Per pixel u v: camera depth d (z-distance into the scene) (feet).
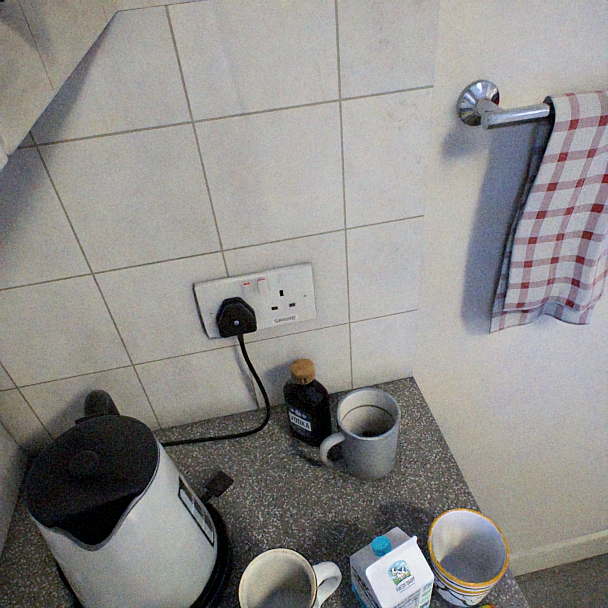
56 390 2.179
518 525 4.036
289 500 2.114
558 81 1.776
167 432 2.450
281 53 1.526
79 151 1.587
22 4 0.629
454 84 1.709
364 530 1.987
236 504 2.121
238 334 2.054
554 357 2.761
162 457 1.546
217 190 1.757
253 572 1.611
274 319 2.131
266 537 1.998
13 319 1.917
